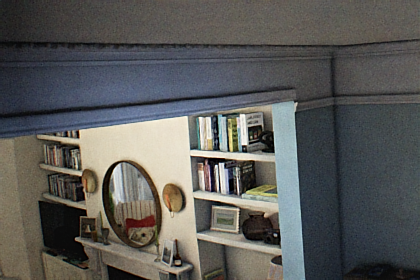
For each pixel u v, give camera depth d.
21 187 4.975
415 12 1.390
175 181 4.024
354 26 1.772
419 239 3.259
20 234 4.903
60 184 5.033
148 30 1.446
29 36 1.385
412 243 3.283
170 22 1.264
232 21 1.339
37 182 5.154
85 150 4.701
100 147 4.566
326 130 3.515
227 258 4.122
